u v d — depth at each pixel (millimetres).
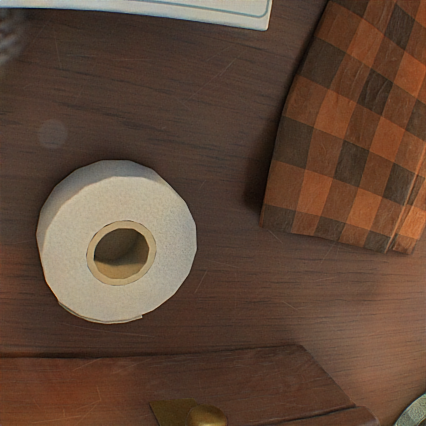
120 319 204
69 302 192
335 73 214
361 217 250
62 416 187
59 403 193
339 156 232
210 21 140
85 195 178
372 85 226
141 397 210
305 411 222
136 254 206
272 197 217
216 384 230
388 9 211
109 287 196
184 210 196
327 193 235
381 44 219
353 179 240
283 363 256
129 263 205
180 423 198
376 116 234
